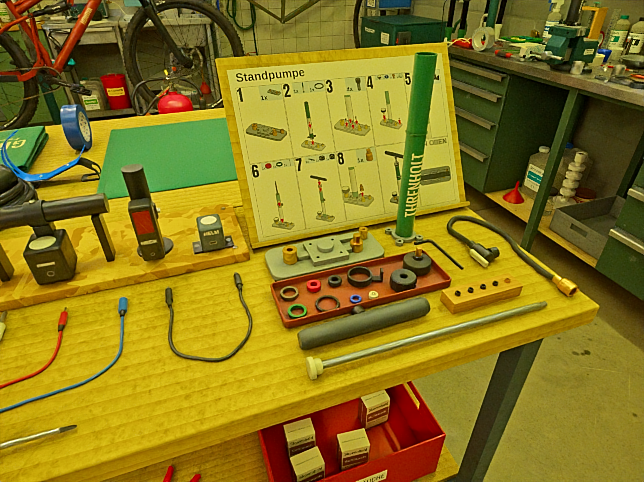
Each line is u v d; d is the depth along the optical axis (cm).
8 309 60.2
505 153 226.3
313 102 73.4
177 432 44.2
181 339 55.2
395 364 51.4
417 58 57.8
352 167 76.4
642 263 156.8
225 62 68.6
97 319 58.6
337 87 74.5
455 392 146.8
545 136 229.6
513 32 271.1
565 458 126.8
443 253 70.9
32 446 43.0
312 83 73.1
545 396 145.1
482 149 228.9
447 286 63.0
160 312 59.6
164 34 237.8
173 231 74.6
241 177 70.7
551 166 187.6
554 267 206.8
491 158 225.5
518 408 141.3
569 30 162.7
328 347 53.8
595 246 182.4
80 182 96.4
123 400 47.5
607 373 153.0
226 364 51.7
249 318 57.8
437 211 81.1
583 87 160.9
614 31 200.8
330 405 50.0
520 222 243.3
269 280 65.5
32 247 59.2
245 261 69.8
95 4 225.3
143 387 48.9
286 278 64.5
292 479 98.9
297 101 72.5
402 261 68.8
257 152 71.2
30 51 249.7
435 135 81.0
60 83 234.9
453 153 82.4
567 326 59.7
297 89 72.4
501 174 233.8
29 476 40.5
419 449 92.4
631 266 161.1
